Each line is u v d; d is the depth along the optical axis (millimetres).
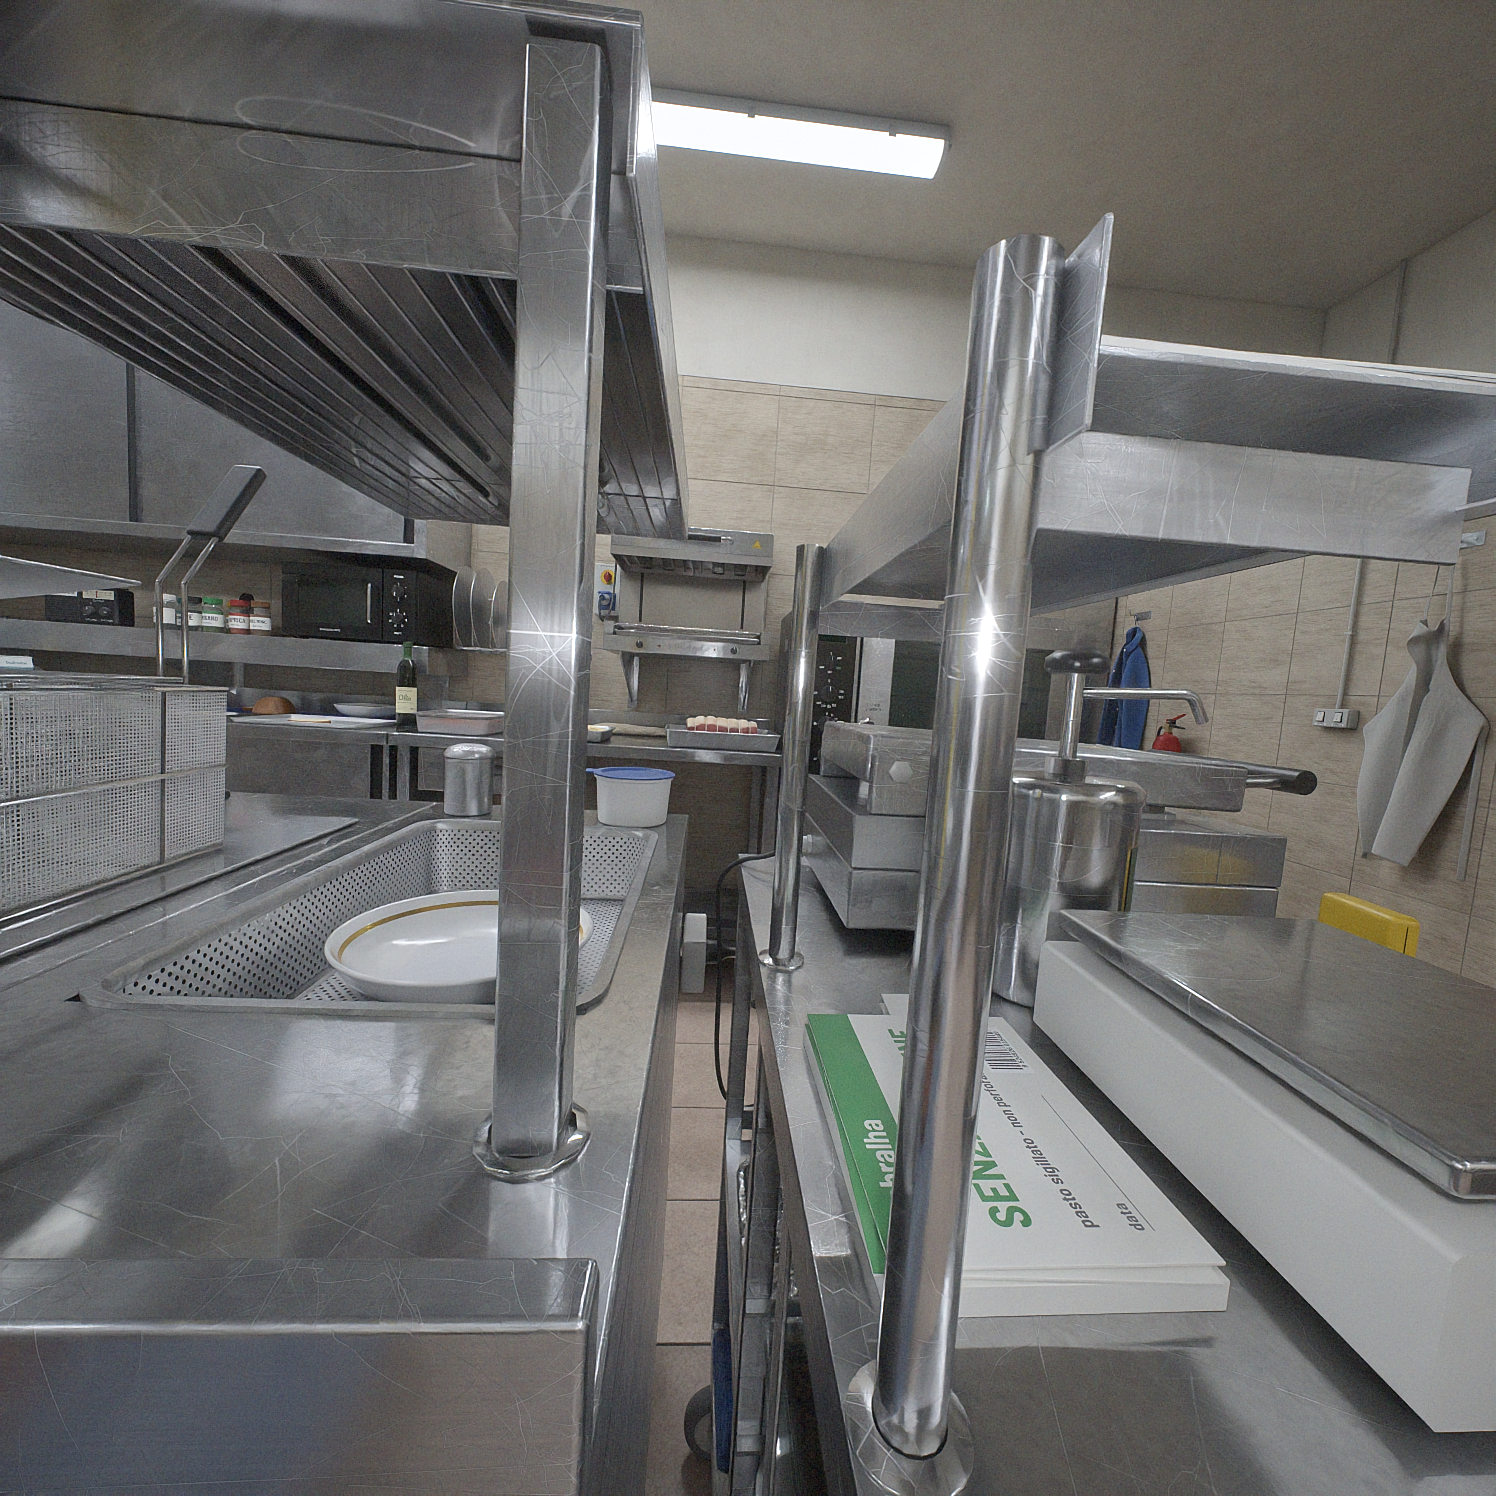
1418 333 2476
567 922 275
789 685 530
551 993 276
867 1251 254
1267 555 250
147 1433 146
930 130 2056
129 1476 147
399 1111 307
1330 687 2736
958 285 2742
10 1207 241
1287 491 183
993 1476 194
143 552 2573
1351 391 167
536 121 244
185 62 265
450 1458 152
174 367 462
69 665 2635
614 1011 413
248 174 297
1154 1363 231
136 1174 260
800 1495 460
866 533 382
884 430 2770
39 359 2154
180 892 570
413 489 821
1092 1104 381
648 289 312
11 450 2174
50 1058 330
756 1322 556
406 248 305
